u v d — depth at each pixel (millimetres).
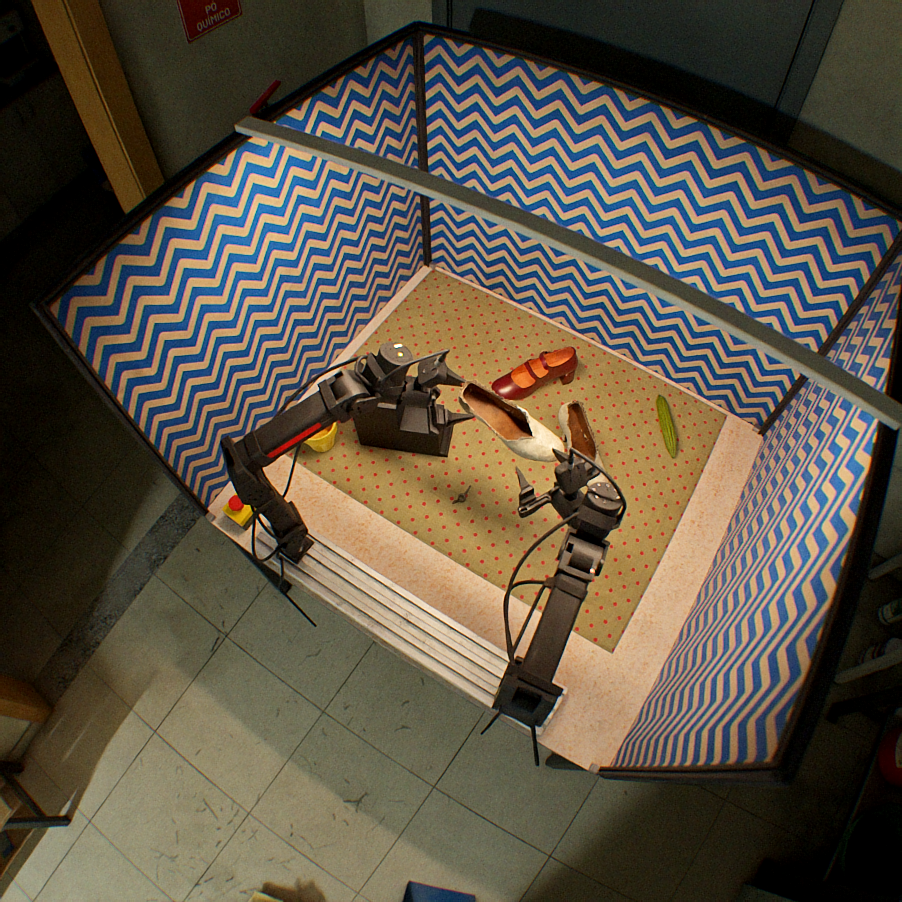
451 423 1181
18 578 2123
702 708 888
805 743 513
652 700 1237
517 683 868
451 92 1333
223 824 1742
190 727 1896
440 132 1459
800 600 744
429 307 1837
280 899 1629
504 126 1340
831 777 1791
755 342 734
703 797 1793
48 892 1551
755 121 1241
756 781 545
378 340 1776
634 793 1811
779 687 653
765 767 525
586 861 1706
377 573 1407
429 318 1816
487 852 1727
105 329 954
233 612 2101
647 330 1621
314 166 1219
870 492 644
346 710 1949
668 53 1229
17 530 2224
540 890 1662
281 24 1354
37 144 2828
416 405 1144
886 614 2020
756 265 1248
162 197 896
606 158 1261
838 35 951
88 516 2265
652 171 1220
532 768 1861
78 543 2207
